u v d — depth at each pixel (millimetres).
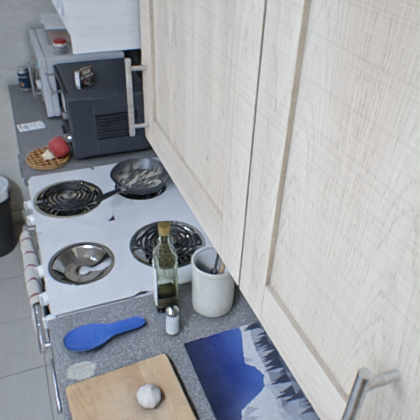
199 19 702
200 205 838
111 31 978
